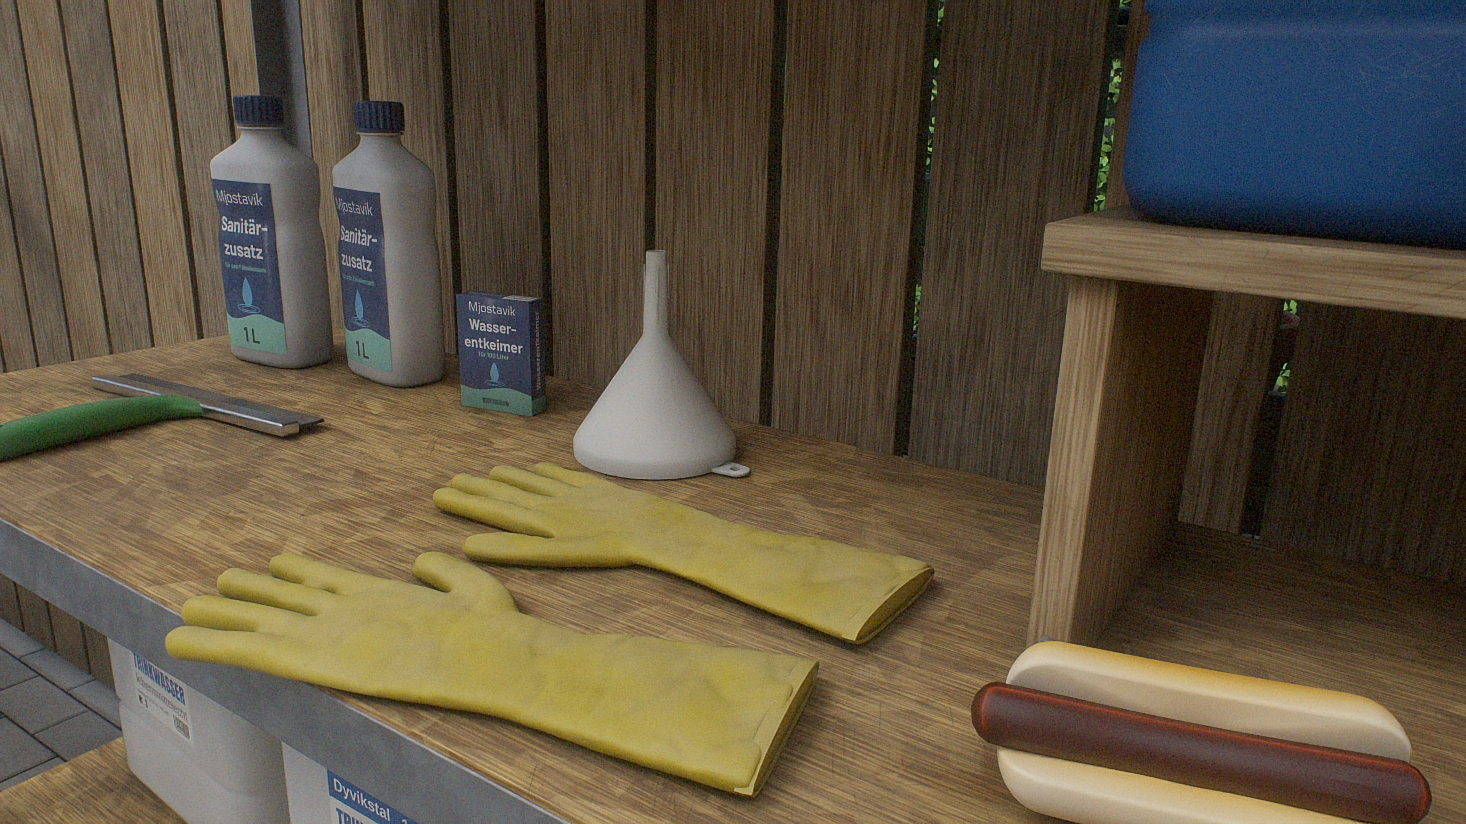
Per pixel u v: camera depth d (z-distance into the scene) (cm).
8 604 203.9
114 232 147.7
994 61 72.7
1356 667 50.1
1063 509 45.5
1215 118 39.6
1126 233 40.5
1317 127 37.9
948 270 78.1
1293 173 38.6
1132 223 42.8
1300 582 59.0
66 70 145.2
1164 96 40.7
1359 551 66.5
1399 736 34.7
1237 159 39.5
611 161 94.0
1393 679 49.1
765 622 52.7
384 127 87.6
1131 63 67.7
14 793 98.7
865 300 82.6
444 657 45.7
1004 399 77.9
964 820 38.6
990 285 76.5
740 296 89.2
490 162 102.6
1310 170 38.3
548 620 52.2
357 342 92.9
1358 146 37.3
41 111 151.8
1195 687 37.0
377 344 90.8
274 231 92.7
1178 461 61.6
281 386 91.1
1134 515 53.6
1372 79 36.6
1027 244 74.3
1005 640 51.6
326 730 46.7
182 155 133.5
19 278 168.5
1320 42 37.2
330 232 119.6
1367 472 65.2
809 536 63.2
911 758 42.1
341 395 89.0
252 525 62.3
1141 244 40.2
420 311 90.4
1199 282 39.4
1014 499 70.2
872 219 80.6
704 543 58.4
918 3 74.8
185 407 80.9
